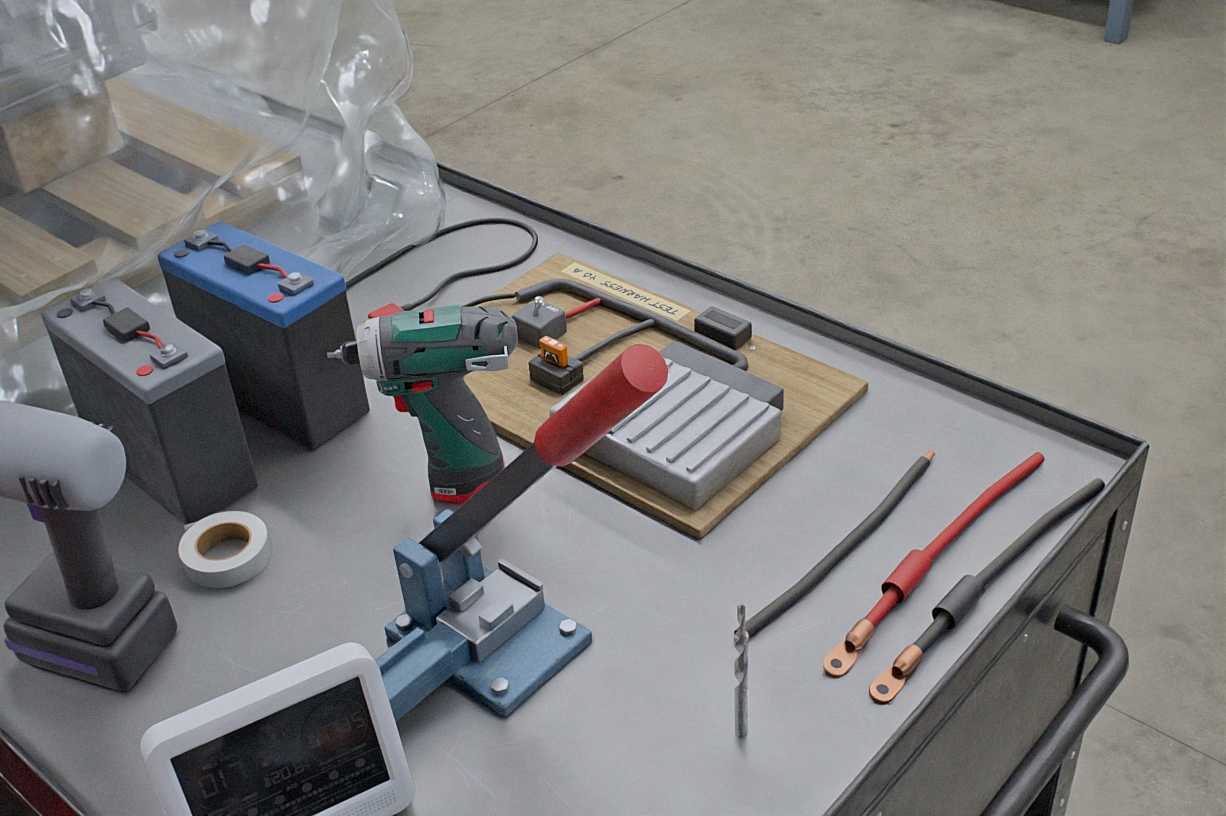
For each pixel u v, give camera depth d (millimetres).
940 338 2906
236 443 1234
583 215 3395
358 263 1577
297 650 1113
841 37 4141
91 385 1236
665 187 3481
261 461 1306
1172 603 2281
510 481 948
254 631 1132
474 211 1655
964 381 1325
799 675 1062
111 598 1073
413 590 1088
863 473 1242
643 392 799
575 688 1065
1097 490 1195
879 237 3235
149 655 1100
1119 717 2104
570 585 1153
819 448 1273
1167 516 2444
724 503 1204
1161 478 2523
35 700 1086
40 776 1001
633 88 3944
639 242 1537
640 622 1116
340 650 930
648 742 1020
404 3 4561
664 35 4227
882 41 4102
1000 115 3687
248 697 900
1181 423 2642
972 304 2997
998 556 1132
